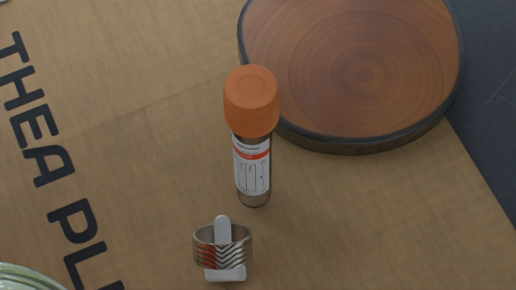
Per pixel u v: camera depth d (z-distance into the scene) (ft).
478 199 1.177
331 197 1.178
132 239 1.151
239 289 1.122
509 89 1.267
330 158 1.203
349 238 1.153
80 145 1.210
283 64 1.225
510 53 1.294
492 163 1.216
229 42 1.283
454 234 1.155
